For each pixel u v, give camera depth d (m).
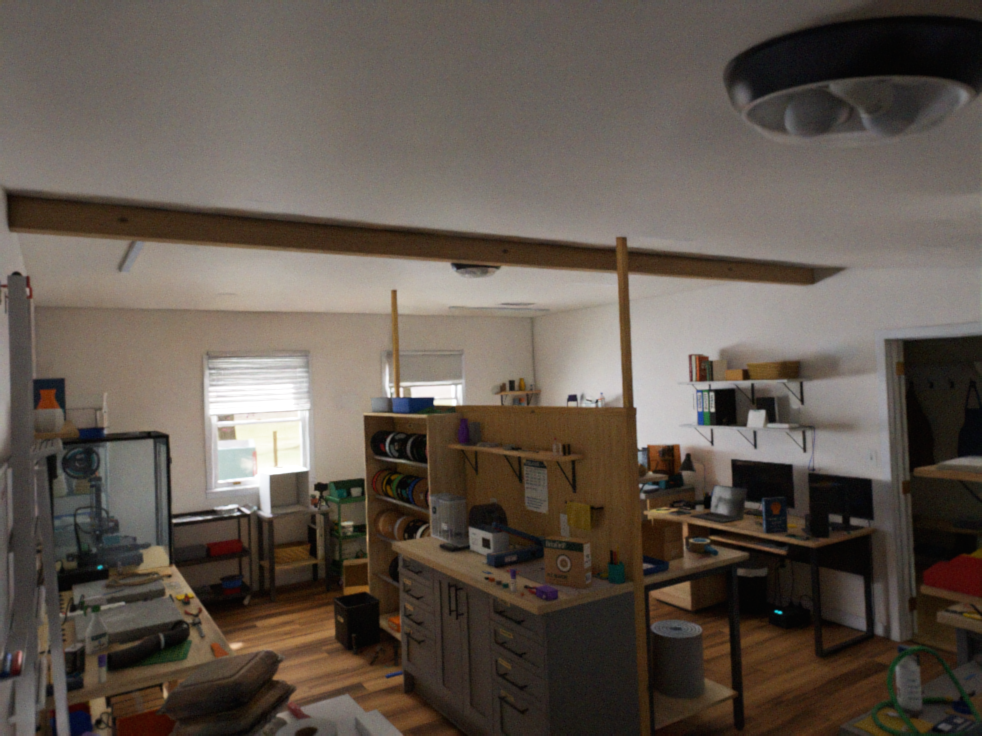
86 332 5.810
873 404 4.809
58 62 0.987
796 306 5.288
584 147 1.391
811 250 3.634
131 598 3.531
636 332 6.748
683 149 1.377
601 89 1.007
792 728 3.605
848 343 4.950
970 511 6.150
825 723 3.646
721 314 5.882
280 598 6.174
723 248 3.708
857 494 4.736
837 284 5.009
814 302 5.163
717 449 5.950
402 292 5.648
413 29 0.808
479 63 0.915
